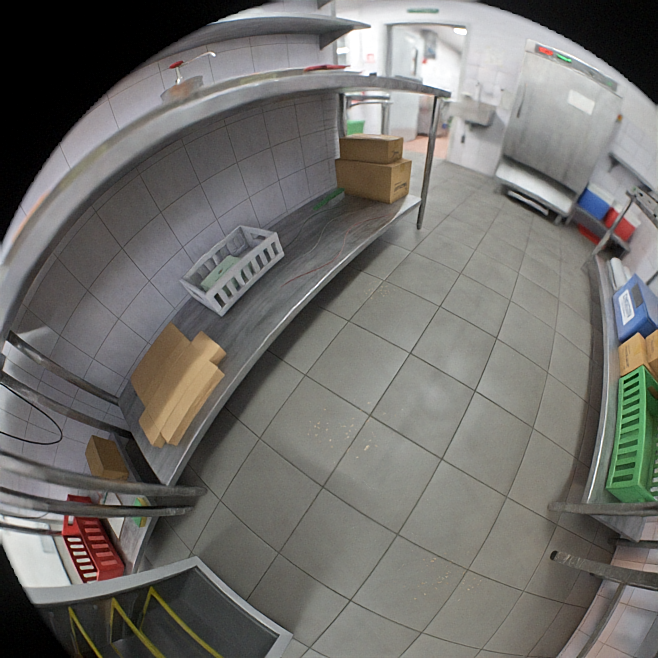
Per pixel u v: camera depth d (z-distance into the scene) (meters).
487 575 0.625
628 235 1.058
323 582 0.627
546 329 0.986
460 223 1.292
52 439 0.312
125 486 0.348
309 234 0.889
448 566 0.647
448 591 0.611
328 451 0.789
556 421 0.821
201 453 0.771
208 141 0.401
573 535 0.646
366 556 0.665
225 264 0.740
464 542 0.675
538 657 0.426
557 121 0.562
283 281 0.780
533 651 0.448
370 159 0.801
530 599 0.565
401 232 1.220
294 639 0.529
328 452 0.787
